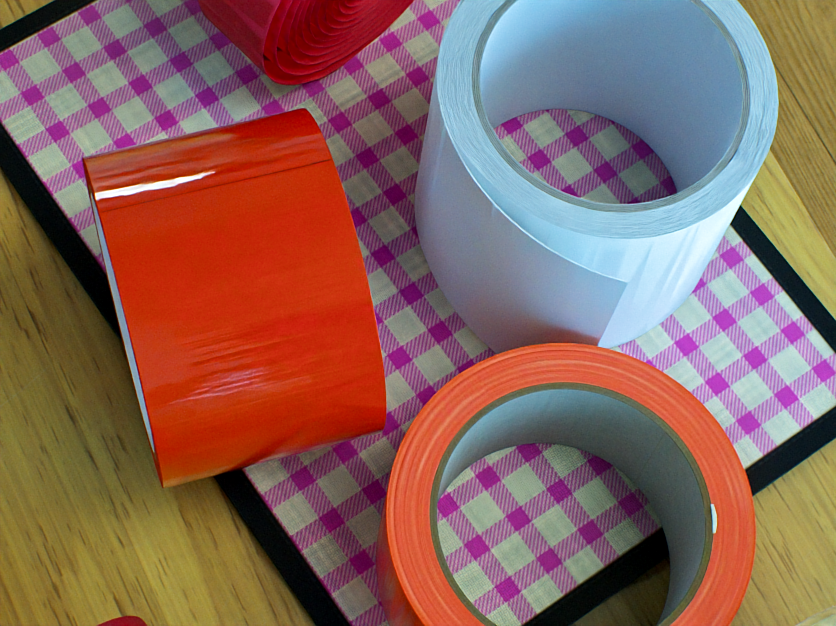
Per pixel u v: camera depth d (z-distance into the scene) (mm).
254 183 510
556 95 627
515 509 582
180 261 498
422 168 587
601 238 525
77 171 614
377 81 635
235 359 502
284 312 502
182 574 570
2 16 638
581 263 542
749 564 528
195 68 632
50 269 605
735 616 578
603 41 594
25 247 607
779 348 609
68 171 614
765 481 591
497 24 550
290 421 519
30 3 641
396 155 625
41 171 613
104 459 582
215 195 507
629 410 547
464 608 517
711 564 527
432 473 531
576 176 627
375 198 618
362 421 530
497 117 624
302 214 506
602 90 621
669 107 606
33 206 608
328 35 615
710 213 530
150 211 504
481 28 547
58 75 627
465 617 516
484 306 581
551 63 605
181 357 498
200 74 631
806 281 623
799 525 591
